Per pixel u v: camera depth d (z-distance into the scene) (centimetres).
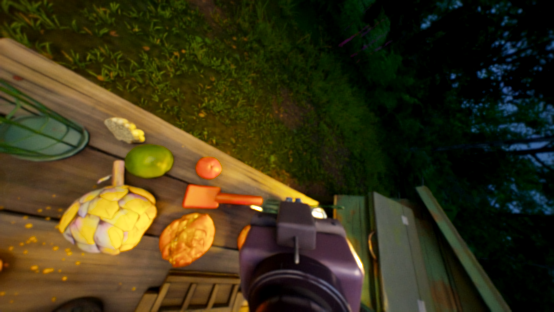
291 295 7.0
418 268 68.8
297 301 6.7
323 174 199.3
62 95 22.8
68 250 19.9
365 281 64.7
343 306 7.3
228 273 31.6
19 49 21.2
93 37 78.4
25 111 20.3
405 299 59.3
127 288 22.4
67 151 21.2
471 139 1220.1
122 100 27.4
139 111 28.7
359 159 312.9
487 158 371.0
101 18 82.5
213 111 114.3
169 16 107.5
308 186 171.5
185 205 26.3
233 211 36.1
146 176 23.4
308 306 6.5
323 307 6.8
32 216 18.9
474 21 364.3
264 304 7.2
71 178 21.5
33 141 19.8
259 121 144.4
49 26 69.0
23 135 19.4
